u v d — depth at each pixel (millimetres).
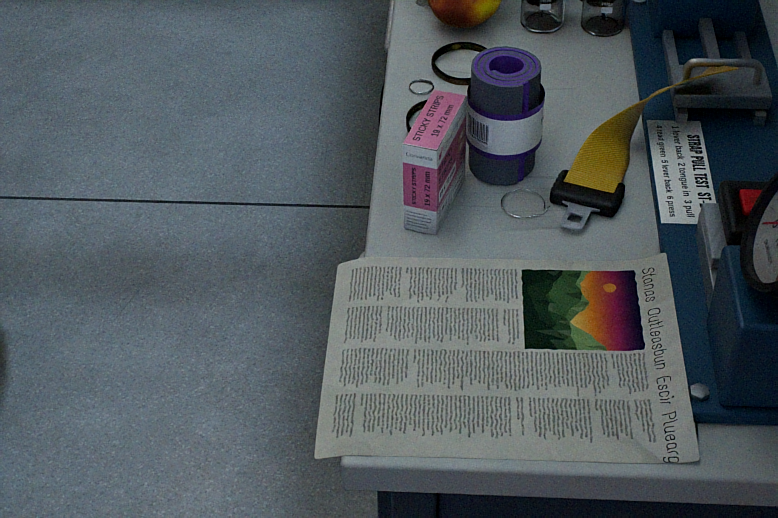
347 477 943
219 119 2672
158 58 2846
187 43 2890
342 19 2953
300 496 1948
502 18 1379
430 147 1058
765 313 902
